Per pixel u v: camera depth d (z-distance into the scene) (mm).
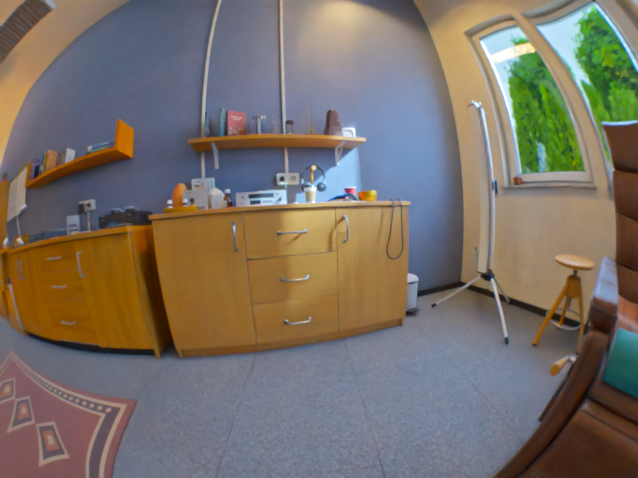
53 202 1059
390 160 1617
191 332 1060
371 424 650
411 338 1199
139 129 1194
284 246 1112
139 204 1272
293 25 1298
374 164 1592
